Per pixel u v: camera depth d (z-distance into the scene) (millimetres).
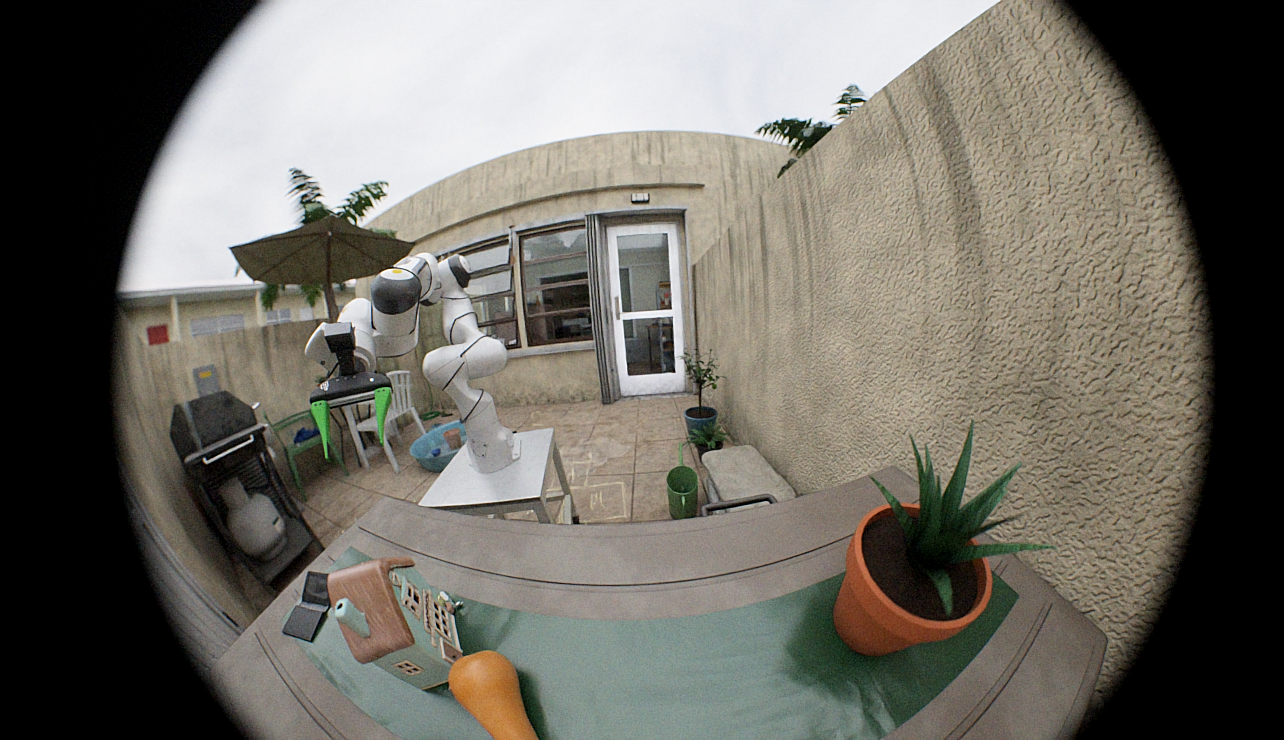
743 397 1440
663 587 246
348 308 219
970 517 81
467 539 287
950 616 54
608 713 93
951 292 247
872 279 443
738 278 1324
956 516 101
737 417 1569
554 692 105
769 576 239
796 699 87
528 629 171
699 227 2394
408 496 996
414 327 323
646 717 91
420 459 1213
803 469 813
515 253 2305
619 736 71
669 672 138
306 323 812
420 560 217
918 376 349
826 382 679
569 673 129
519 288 2416
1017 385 137
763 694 101
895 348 407
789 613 182
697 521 359
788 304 856
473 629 149
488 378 2649
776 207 790
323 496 667
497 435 619
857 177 382
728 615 197
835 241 538
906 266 337
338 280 1224
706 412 1778
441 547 255
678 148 4078
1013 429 141
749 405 1352
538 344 2629
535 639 160
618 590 242
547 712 83
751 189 4423
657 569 272
